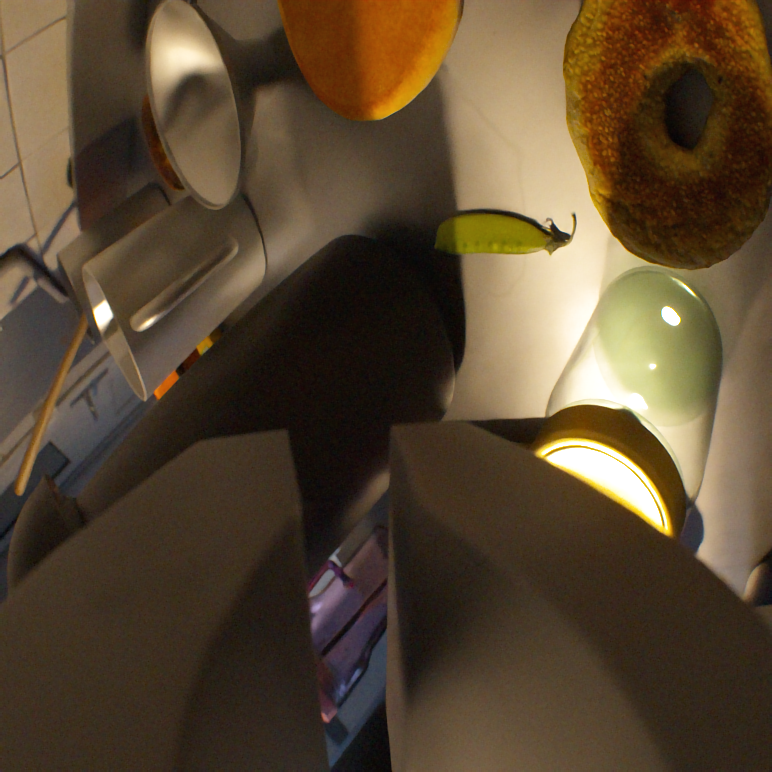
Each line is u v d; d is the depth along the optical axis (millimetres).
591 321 233
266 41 286
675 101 147
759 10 91
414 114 245
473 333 299
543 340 262
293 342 246
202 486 52
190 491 51
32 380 836
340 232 340
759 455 185
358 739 4147
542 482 51
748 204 125
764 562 201
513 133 211
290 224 377
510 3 175
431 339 283
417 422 285
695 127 146
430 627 51
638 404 234
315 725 57
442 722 52
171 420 221
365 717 2615
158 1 340
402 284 280
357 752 4112
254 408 227
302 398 236
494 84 204
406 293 279
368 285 272
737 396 184
